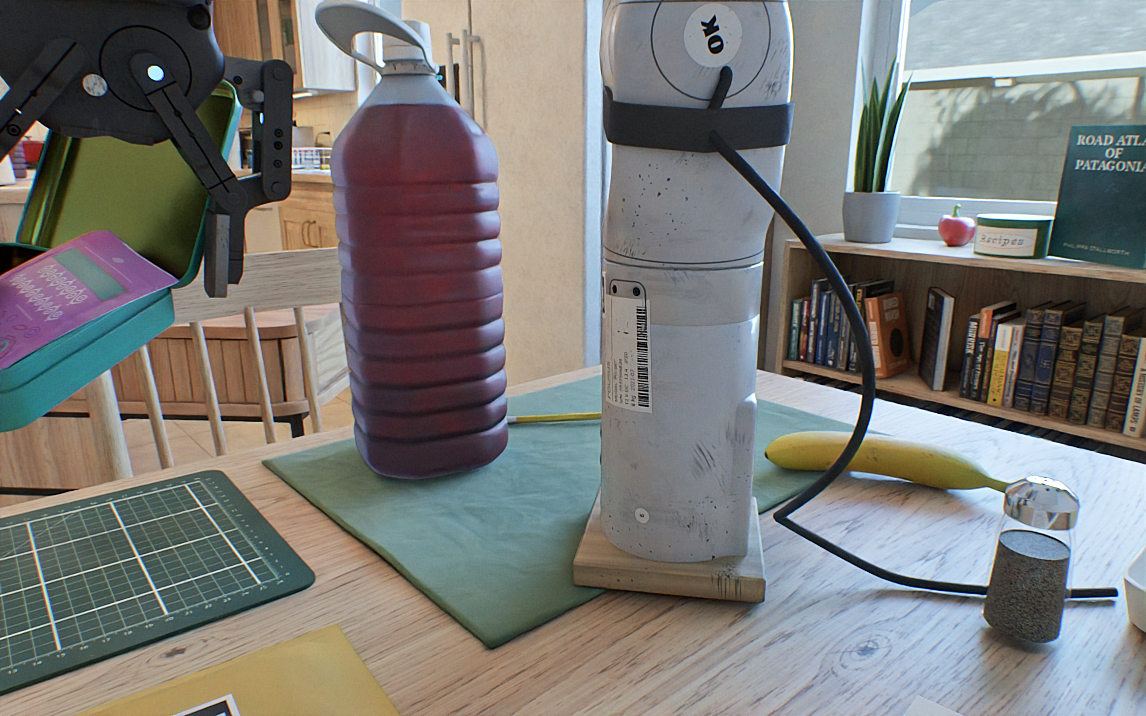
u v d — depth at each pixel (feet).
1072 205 5.616
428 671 1.245
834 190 7.743
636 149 1.267
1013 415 5.847
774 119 1.259
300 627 1.361
